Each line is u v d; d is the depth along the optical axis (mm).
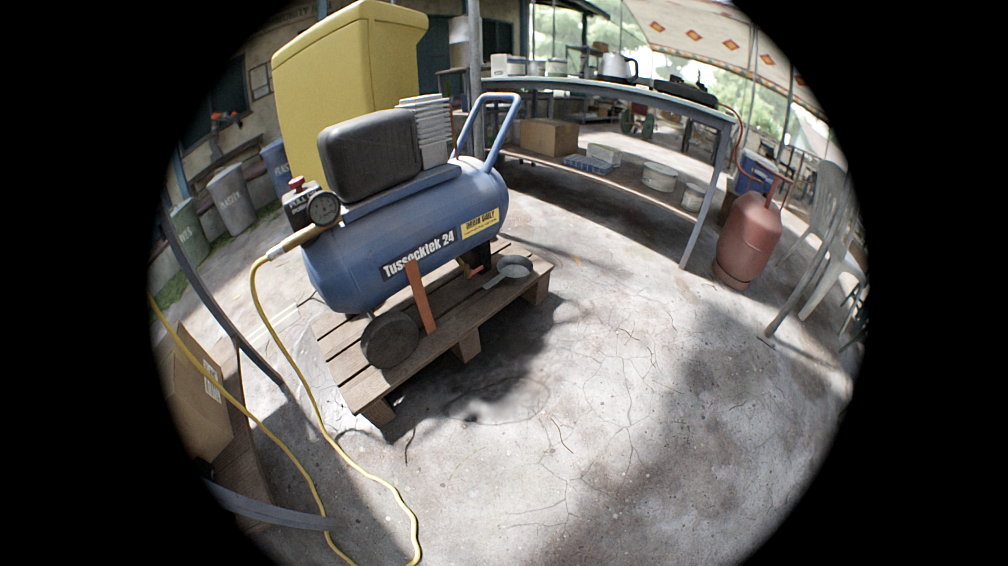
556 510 480
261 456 476
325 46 707
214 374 353
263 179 1936
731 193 1277
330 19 597
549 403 699
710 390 670
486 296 805
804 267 1176
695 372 727
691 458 525
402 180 490
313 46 696
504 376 766
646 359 785
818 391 523
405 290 828
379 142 403
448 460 579
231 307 949
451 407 692
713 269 1113
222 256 1377
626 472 534
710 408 625
